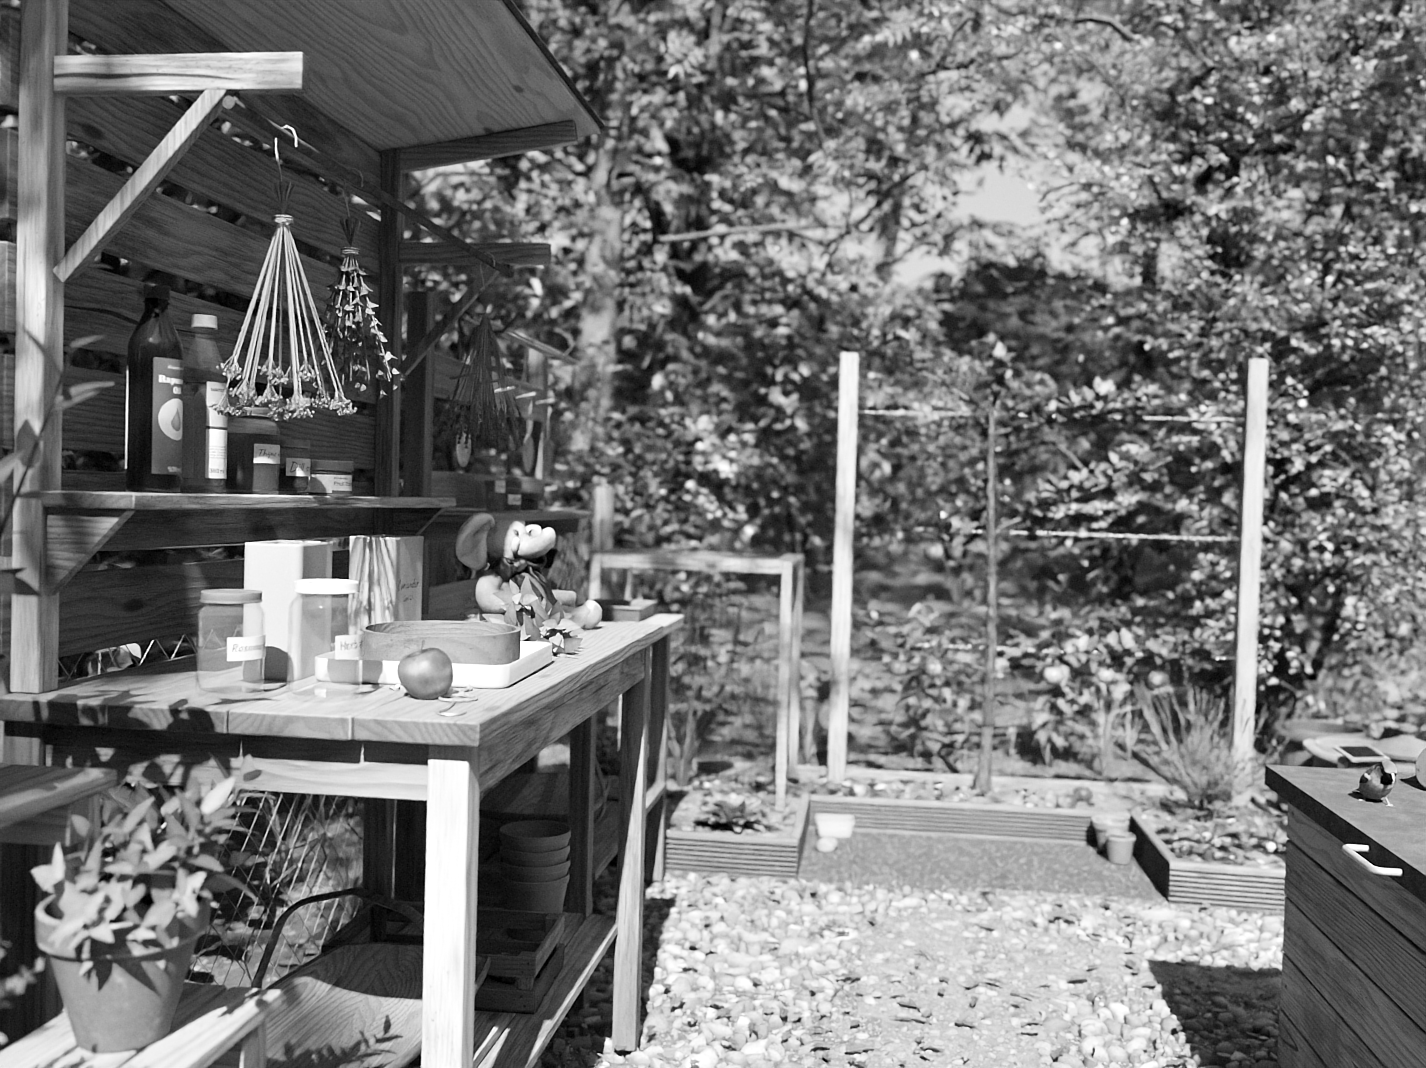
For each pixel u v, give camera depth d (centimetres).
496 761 149.0
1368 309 490.1
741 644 433.5
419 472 262.7
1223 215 512.6
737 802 379.3
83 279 156.1
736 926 318.9
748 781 440.8
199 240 181.8
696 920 320.2
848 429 443.2
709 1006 269.9
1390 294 477.8
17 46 143.1
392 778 140.2
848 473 443.6
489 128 239.7
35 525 144.3
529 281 765.4
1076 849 396.1
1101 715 511.2
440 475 272.1
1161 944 310.9
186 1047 119.2
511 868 229.1
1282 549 531.1
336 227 226.1
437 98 220.7
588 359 903.3
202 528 185.1
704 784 437.2
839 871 365.1
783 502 1255.9
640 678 236.0
